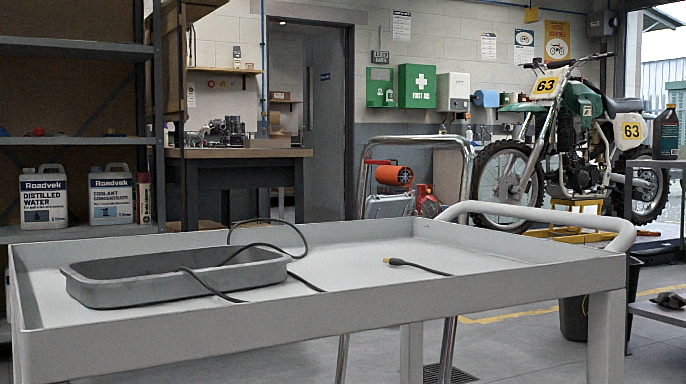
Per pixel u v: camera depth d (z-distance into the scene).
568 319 2.945
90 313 0.606
